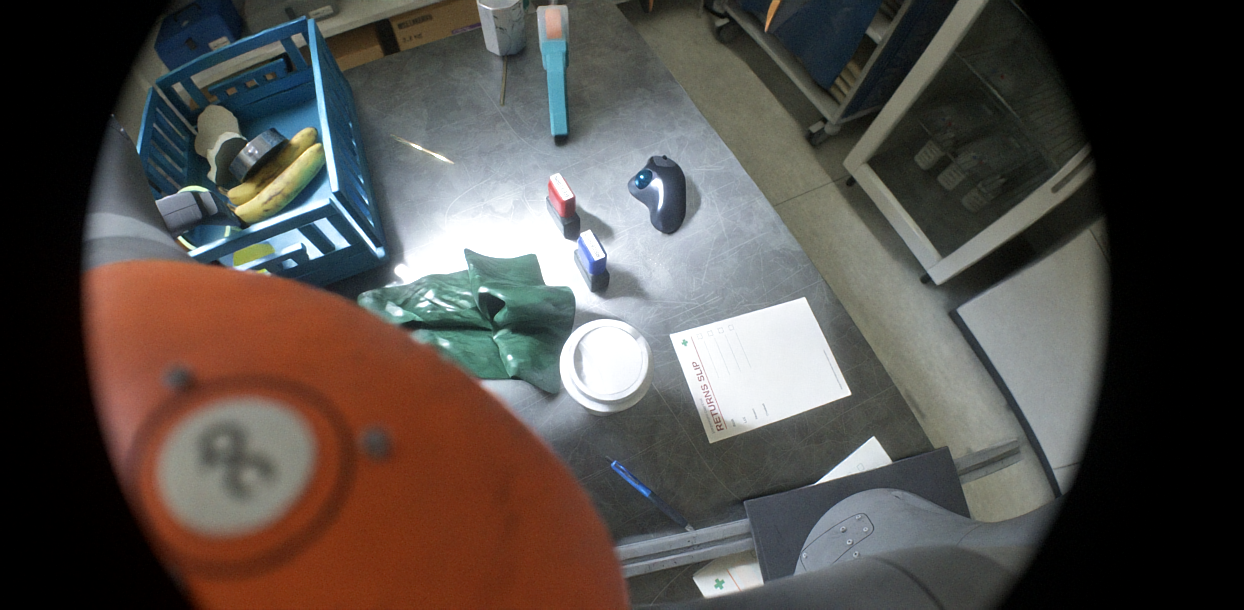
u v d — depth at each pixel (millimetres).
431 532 54
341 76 727
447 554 53
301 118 738
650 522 513
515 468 71
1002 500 1378
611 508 518
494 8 732
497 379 577
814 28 1670
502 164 718
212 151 616
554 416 560
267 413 54
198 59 600
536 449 80
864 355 603
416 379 73
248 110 713
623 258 654
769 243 672
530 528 65
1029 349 1322
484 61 817
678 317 619
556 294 552
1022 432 1478
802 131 2031
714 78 2153
